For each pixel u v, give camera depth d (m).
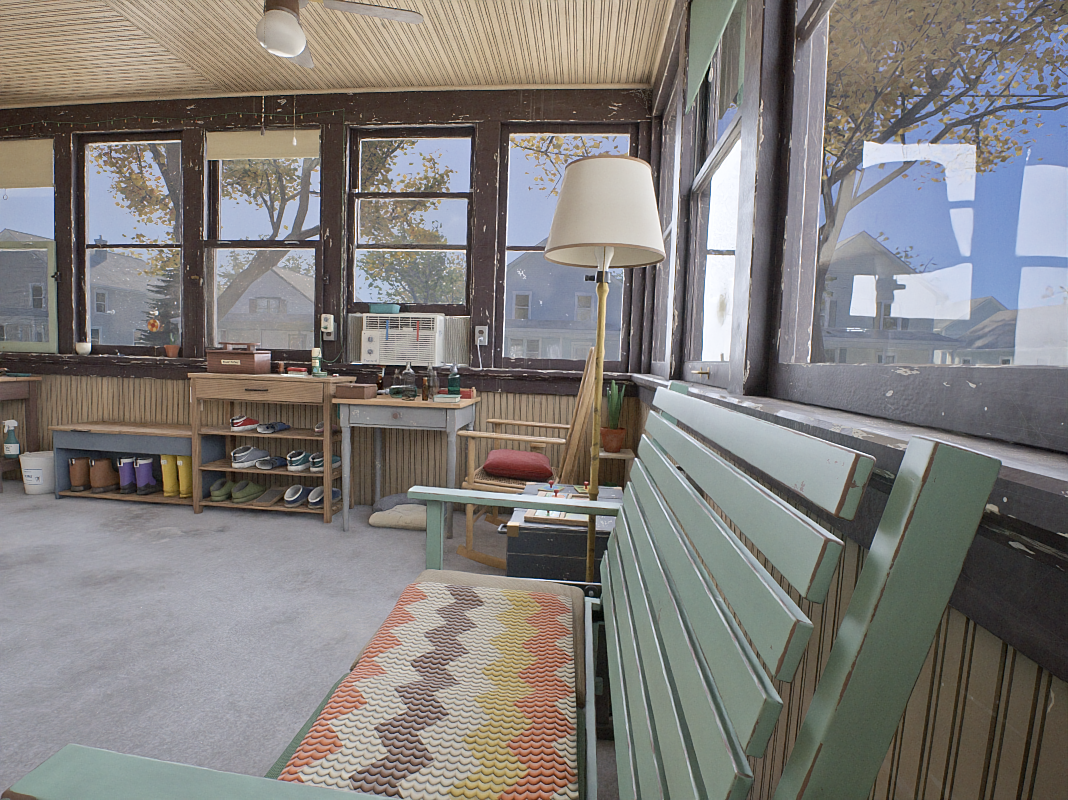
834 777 0.335
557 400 3.419
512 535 1.740
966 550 0.317
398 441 3.537
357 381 3.511
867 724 0.331
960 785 0.473
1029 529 0.353
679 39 2.388
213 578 2.338
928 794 0.516
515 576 1.752
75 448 3.367
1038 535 0.347
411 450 3.533
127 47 2.910
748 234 1.216
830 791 0.336
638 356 3.350
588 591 1.395
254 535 2.914
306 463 3.309
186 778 0.412
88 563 2.425
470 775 0.656
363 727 0.722
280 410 3.601
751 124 1.216
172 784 0.405
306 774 0.633
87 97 3.509
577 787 0.650
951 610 0.504
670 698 0.551
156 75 3.225
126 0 2.499
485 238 3.381
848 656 0.335
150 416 3.692
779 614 0.383
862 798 0.334
